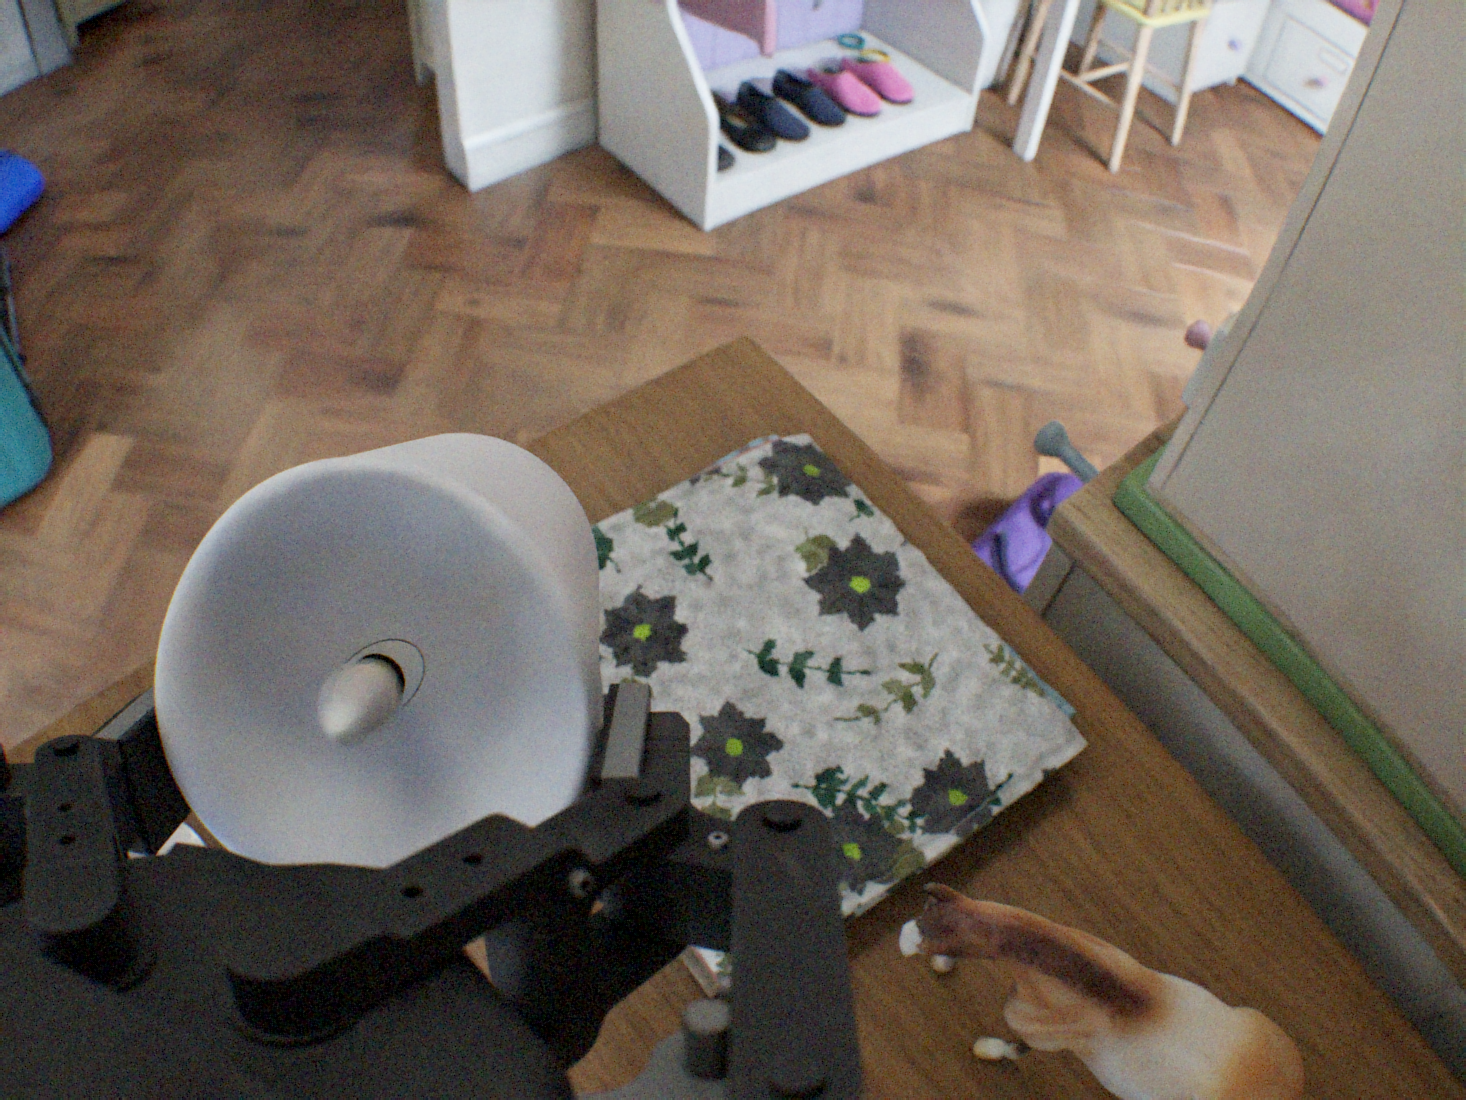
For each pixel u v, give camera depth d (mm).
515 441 1511
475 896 97
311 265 1728
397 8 2374
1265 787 470
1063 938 283
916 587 494
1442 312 304
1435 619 366
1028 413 1617
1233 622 479
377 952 86
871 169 1986
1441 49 248
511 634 164
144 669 463
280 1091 71
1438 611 363
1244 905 430
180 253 1745
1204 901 432
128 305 1655
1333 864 444
